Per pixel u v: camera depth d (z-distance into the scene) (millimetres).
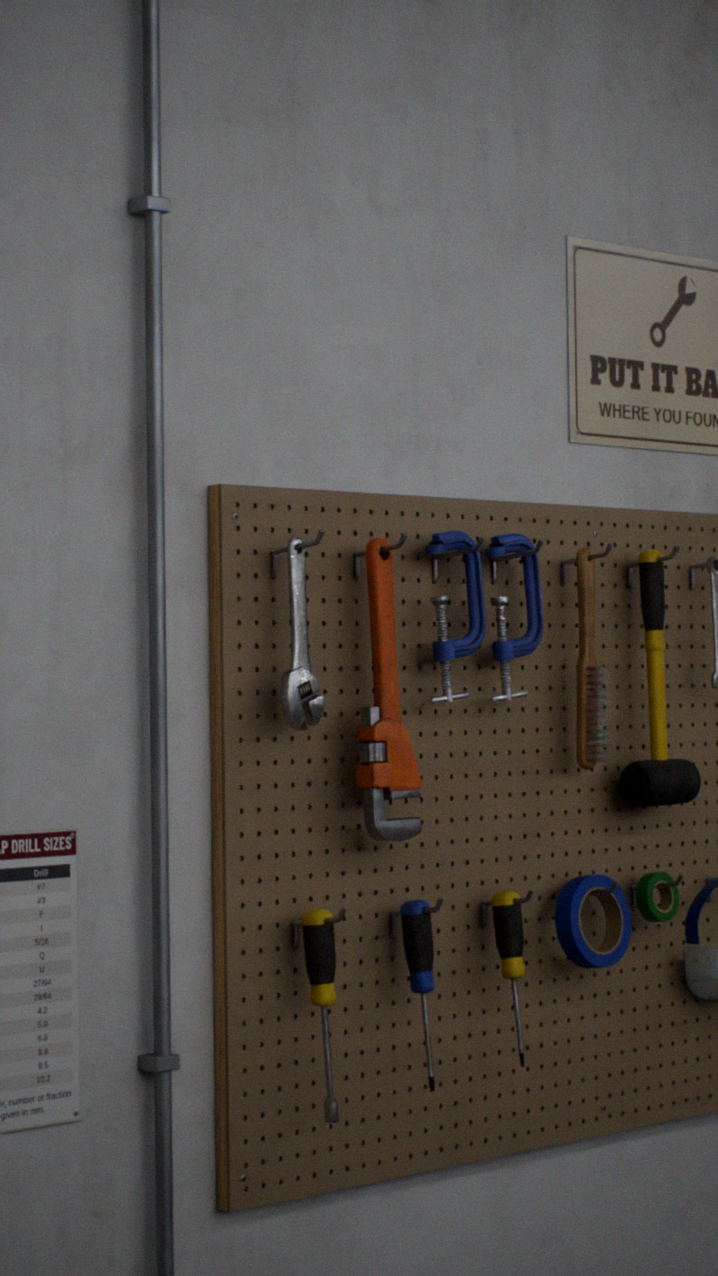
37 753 2586
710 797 3323
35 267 2598
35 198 2600
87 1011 2624
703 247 3378
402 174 2979
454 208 3040
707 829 3317
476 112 3071
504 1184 3064
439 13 3029
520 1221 3082
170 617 2715
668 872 3259
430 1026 2945
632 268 3268
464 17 3060
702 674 3317
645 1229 3249
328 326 2888
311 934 2756
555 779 3109
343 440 2901
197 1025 2728
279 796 2787
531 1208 3097
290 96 2855
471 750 3004
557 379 3164
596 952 3064
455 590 2991
